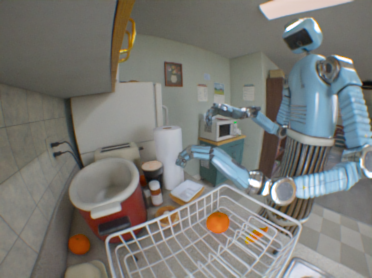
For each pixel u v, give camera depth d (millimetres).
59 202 249
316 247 561
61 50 99
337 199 982
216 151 288
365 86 783
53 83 203
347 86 156
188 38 1297
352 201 782
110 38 127
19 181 105
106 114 623
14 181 90
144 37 1114
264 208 643
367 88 793
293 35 303
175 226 345
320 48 797
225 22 913
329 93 267
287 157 511
